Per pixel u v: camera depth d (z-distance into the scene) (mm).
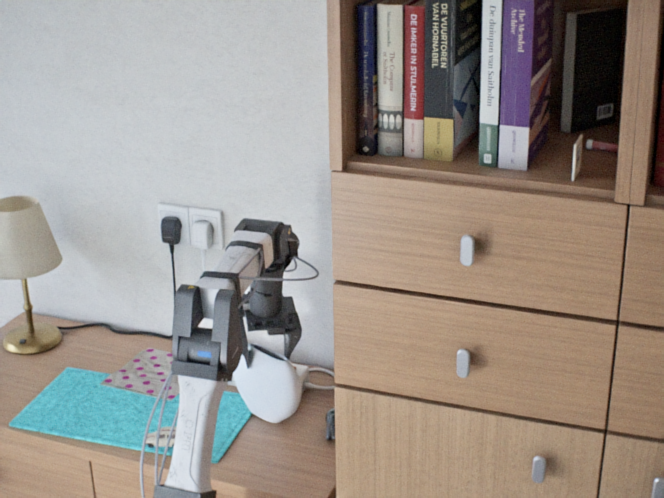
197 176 2070
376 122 1488
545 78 1480
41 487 1934
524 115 1400
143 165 2108
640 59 1262
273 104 1952
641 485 1470
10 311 2392
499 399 1504
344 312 1546
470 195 1408
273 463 1798
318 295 2067
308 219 2013
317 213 2002
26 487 1950
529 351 1459
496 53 1382
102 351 2179
